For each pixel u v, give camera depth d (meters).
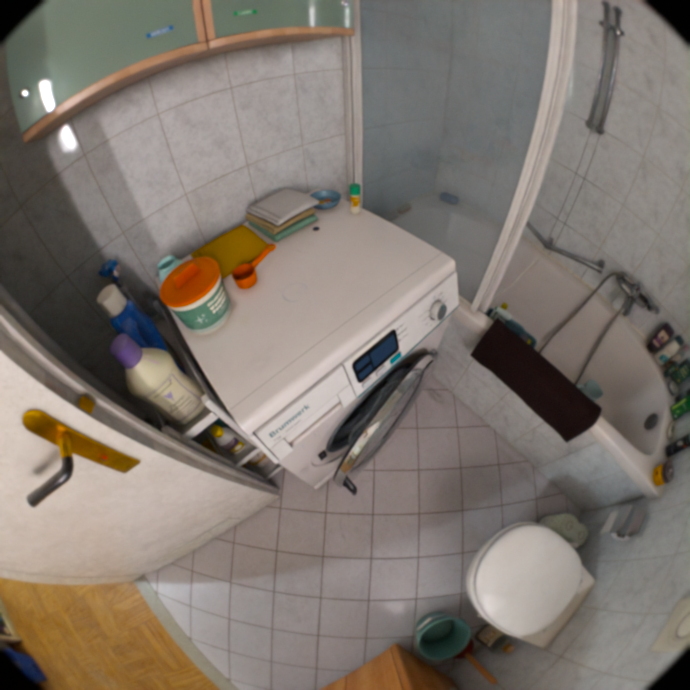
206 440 1.230
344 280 0.618
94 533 0.385
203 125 0.527
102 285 0.598
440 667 0.619
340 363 0.550
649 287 0.730
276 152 0.731
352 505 1.101
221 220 0.769
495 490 1.083
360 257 0.659
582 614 0.396
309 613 0.828
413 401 0.999
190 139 0.532
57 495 0.258
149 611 0.735
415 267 0.636
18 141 0.181
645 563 0.323
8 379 0.141
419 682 0.409
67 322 0.557
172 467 0.441
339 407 0.598
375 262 0.648
